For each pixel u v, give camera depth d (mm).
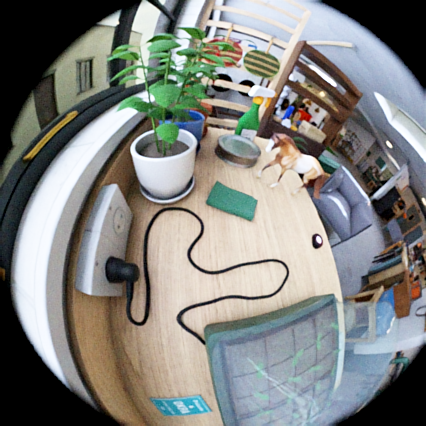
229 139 392
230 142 382
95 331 73
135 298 155
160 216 238
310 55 392
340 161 4355
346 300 1125
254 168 390
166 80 85
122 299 146
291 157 267
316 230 330
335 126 991
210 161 355
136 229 212
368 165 5247
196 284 196
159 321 149
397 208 3245
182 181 219
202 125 276
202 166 336
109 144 133
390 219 3623
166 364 109
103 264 112
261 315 177
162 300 168
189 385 93
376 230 2471
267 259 244
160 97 71
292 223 316
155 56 73
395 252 1198
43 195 53
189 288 190
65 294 58
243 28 228
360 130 4587
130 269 130
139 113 195
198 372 114
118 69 123
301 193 395
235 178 343
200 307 179
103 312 109
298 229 312
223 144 350
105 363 51
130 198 237
